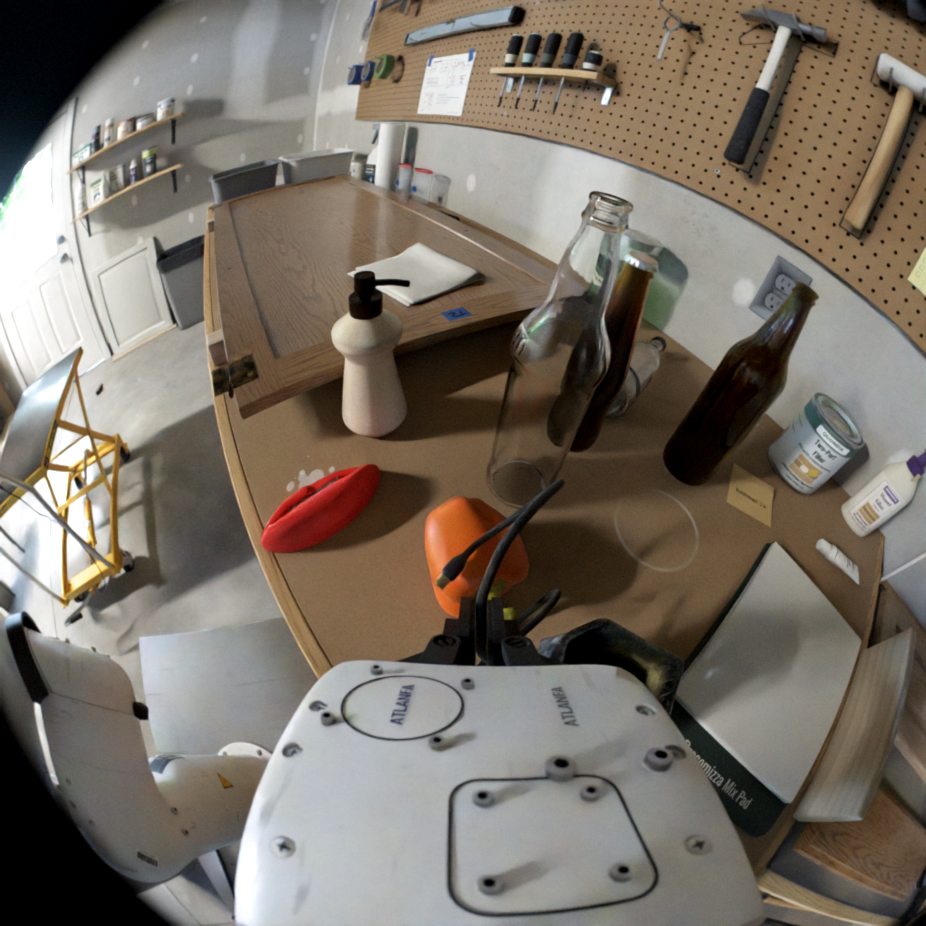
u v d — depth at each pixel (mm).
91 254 744
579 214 698
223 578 933
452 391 450
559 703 81
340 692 75
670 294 651
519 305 513
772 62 232
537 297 542
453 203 956
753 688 274
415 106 807
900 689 209
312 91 1215
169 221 1153
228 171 842
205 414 1300
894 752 264
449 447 394
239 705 279
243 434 334
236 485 297
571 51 406
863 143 242
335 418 381
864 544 459
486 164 794
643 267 270
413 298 467
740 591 354
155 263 1234
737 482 465
